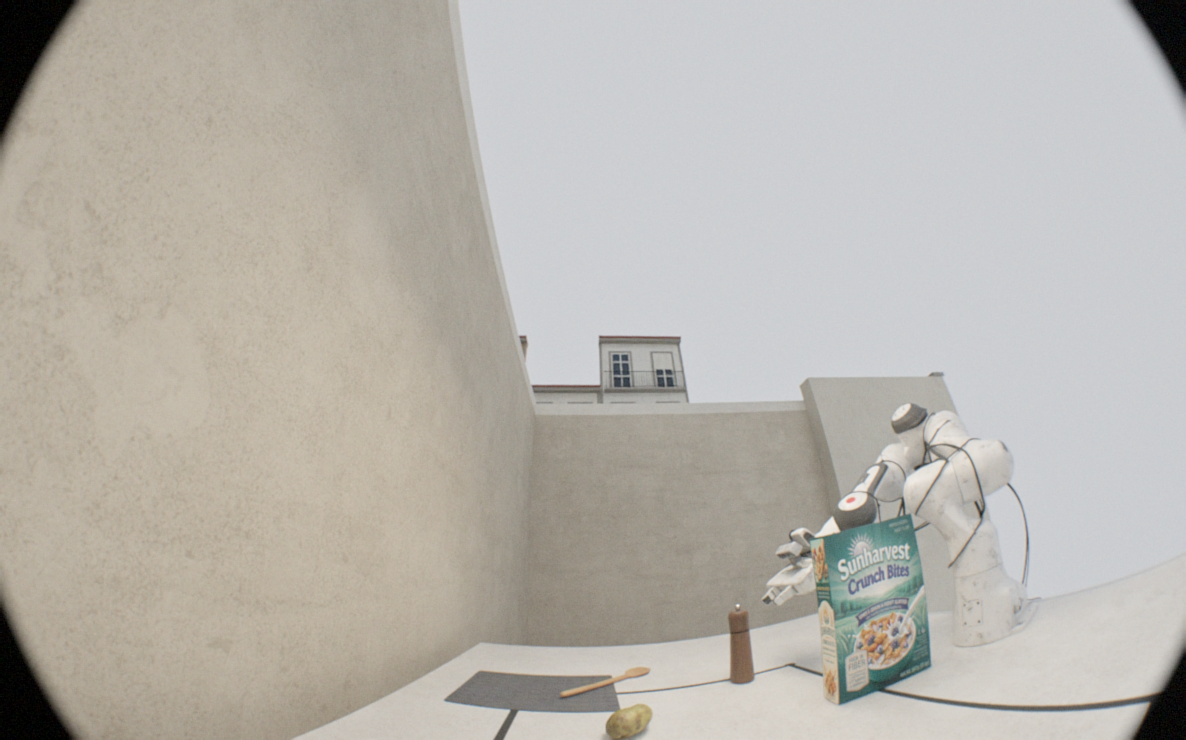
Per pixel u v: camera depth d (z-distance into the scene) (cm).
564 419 340.7
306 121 38.3
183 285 23.0
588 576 266.7
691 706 47.1
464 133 114.2
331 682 38.5
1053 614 20.8
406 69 64.2
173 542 19.0
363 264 64.4
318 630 40.6
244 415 34.2
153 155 14.0
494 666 74.2
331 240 52.5
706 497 305.5
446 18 75.5
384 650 58.6
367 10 41.0
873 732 22.5
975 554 38.4
